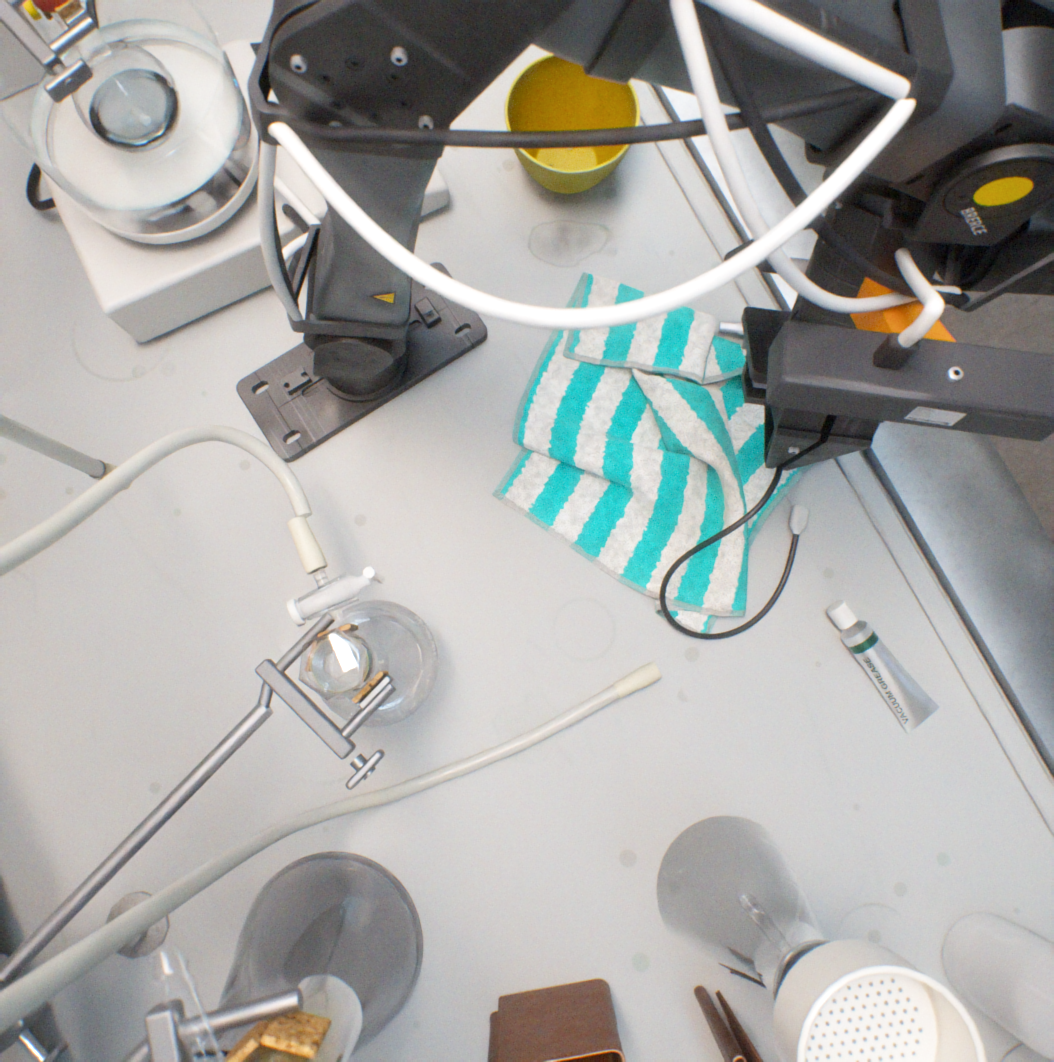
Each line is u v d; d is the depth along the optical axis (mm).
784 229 266
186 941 590
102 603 629
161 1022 264
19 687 618
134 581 632
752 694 621
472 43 262
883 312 386
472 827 604
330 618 470
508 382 660
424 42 262
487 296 265
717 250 676
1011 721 613
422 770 611
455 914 595
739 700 621
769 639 628
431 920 594
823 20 257
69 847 600
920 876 601
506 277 674
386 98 289
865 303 367
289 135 301
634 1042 582
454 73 276
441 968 589
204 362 661
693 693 621
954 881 601
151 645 624
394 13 251
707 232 678
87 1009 582
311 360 651
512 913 595
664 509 624
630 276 675
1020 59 317
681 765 613
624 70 280
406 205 369
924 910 598
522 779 610
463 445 651
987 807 610
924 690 623
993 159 319
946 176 335
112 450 648
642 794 609
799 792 610
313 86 285
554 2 245
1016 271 417
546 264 676
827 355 358
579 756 613
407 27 256
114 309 595
